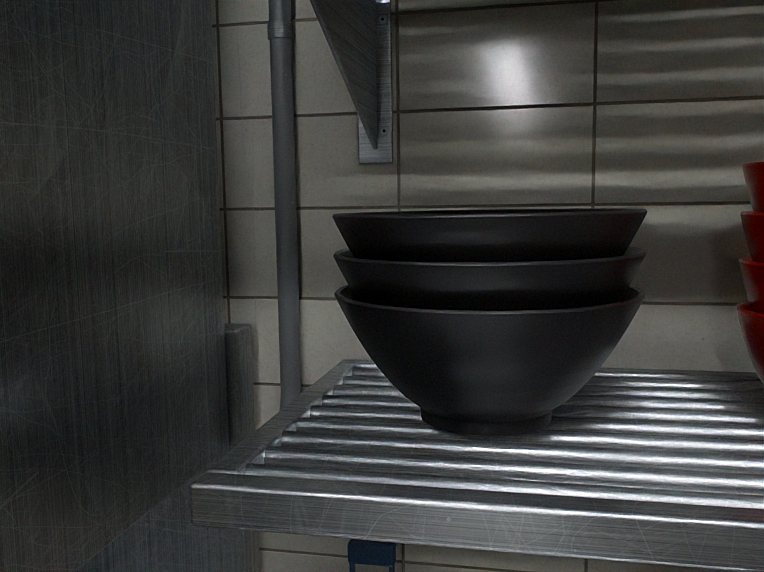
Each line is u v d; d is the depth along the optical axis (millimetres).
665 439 411
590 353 387
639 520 311
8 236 351
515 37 567
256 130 618
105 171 428
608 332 385
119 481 446
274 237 626
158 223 488
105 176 428
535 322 359
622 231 382
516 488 347
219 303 581
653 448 410
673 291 565
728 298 557
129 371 455
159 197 489
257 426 650
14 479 356
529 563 614
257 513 347
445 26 577
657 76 549
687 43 543
